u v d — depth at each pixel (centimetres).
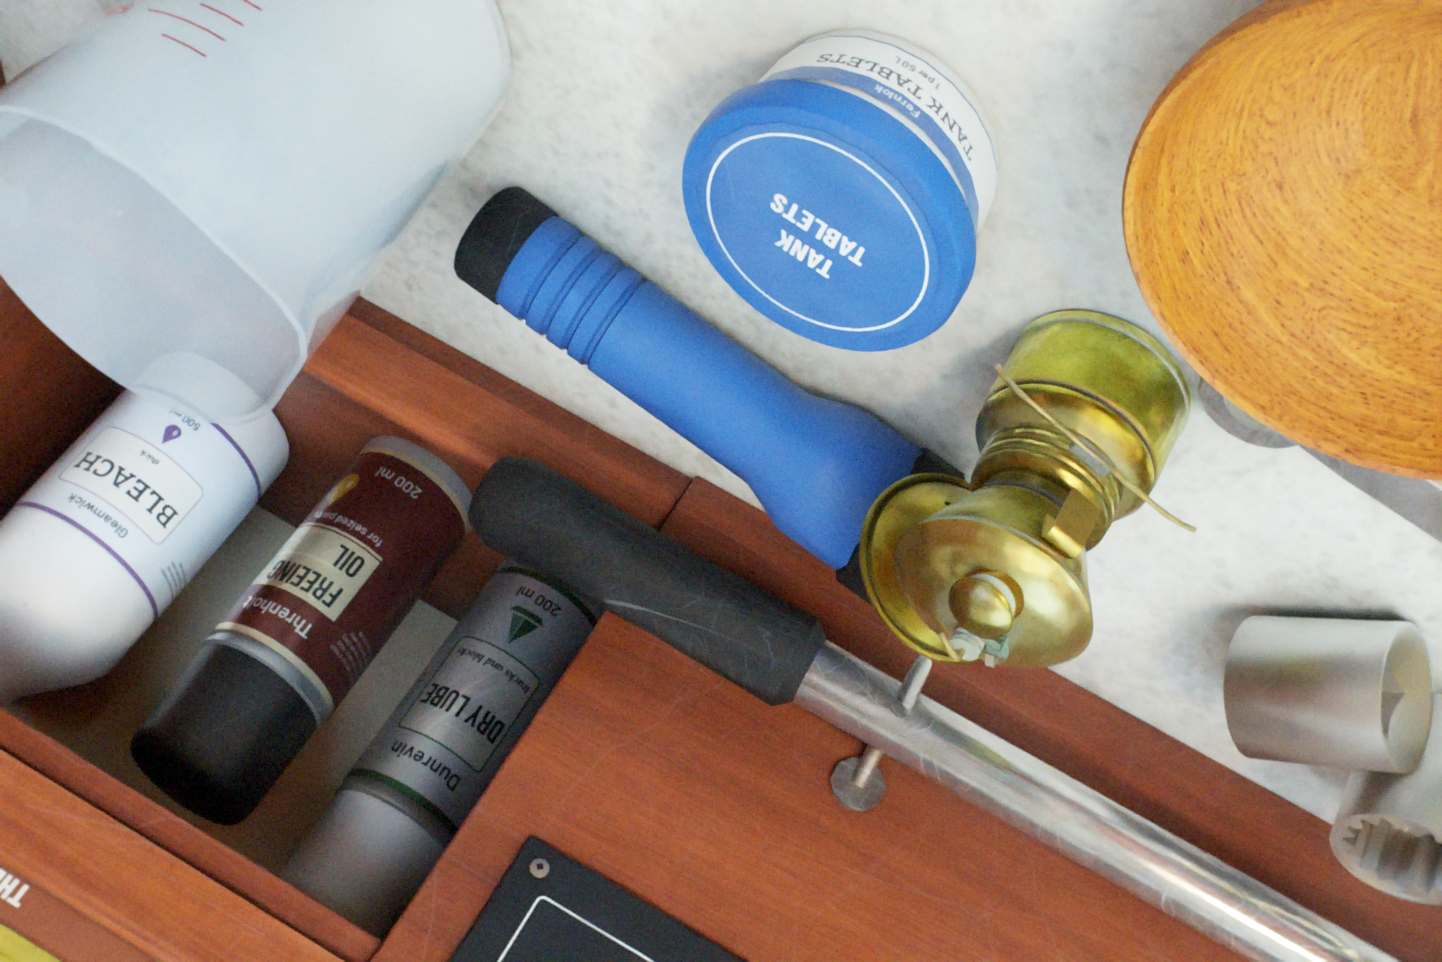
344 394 62.3
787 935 53.5
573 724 56.1
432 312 62.9
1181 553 52.6
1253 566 51.5
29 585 64.1
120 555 65.8
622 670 57.4
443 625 77.1
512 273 53.6
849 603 60.1
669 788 55.4
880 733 54.0
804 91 41.5
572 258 53.5
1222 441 48.5
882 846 55.5
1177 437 47.6
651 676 57.4
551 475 56.1
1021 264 47.4
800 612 55.0
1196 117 37.2
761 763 56.4
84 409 75.1
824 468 52.3
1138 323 46.8
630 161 52.0
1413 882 51.3
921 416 53.9
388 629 65.9
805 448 52.6
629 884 53.5
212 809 61.9
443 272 60.8
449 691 65.8
